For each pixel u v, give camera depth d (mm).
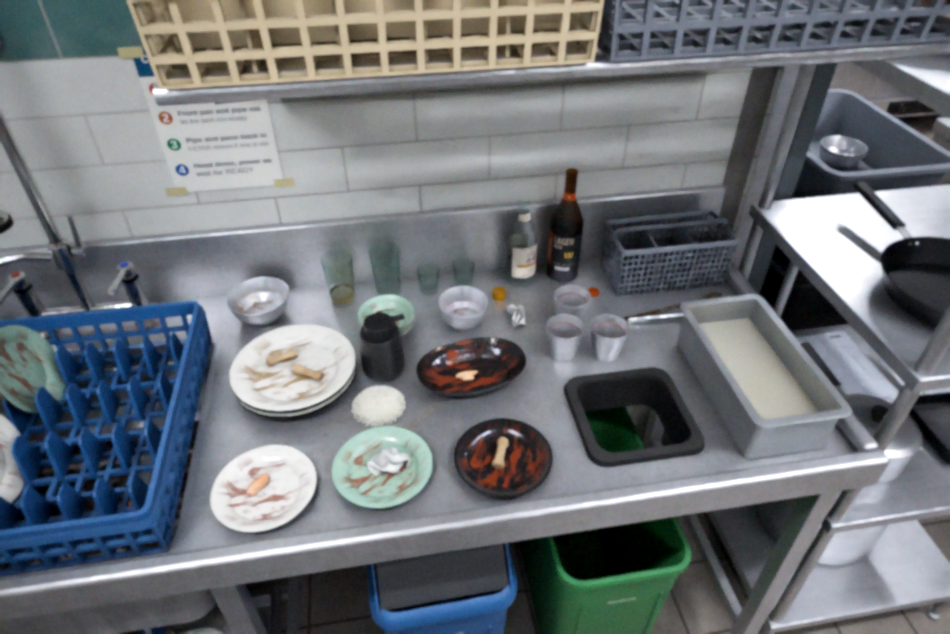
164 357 1309
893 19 879
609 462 1114
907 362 1110
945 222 1446
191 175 1311
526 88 1318
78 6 1100
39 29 1111
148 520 940
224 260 1422
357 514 1049
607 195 1499
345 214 1428
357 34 811
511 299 1467
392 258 1491
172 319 1416
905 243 1306
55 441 1079
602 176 1476
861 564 1756
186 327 1330
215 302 1460
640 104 1381
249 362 1261
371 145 1339
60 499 979
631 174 1485
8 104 1177
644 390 1294
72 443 1149
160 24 680
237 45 796
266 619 1645
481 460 1121
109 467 1105
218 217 1382
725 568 1919
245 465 1106
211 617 1413
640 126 1414
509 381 1229
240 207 1376
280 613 1639
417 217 1435
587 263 1571
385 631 1308
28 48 1126
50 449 1061
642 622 1482
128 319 1295
